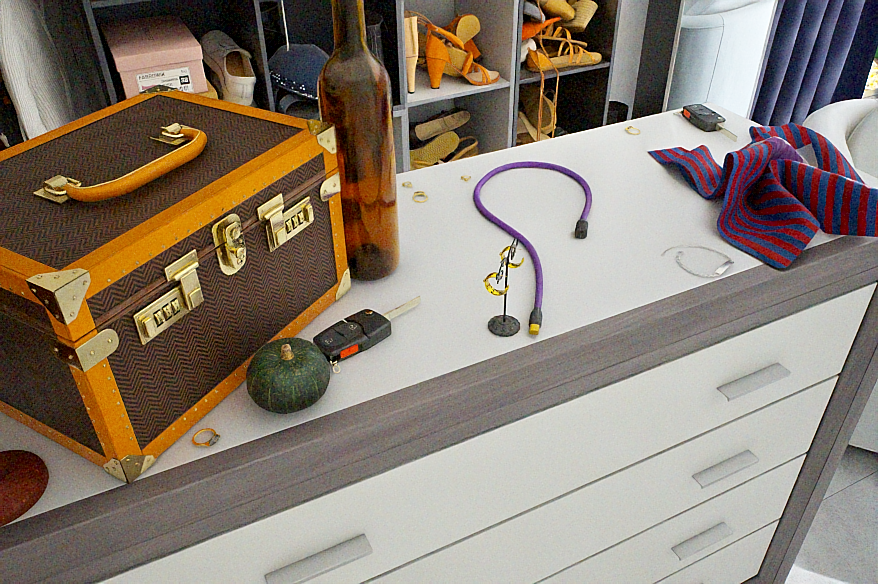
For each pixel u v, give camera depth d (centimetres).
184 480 58.2
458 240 87.0
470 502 78.4
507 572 89.9
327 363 64.6
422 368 68.6
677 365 82.6
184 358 59.4
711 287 78.6
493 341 71.7
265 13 187.4
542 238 87.2
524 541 87.9
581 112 239.1
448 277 80.8
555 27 224.4
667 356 79.8
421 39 208.3
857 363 102.1
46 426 60.3
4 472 55.8
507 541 86.1
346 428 62.5
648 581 110.8
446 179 99.9
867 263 87.6
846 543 165.0
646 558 106.1
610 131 112.3
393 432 65.2
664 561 109.5
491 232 88.4
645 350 76.2
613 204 93.7
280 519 66.2
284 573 69.4
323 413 64.0
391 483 70.7
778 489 114.7
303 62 181.8
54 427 59.9
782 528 123.3
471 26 202.1
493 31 207.3
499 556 87.1
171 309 56.1
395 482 70.9
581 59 219.3
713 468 99.5
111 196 56.3
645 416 85.3
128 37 168.5
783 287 81.9
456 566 83.9
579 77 235.0
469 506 78.7
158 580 63.3
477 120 230.4
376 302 77.2
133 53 158.9
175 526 59.3
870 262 87.8
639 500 95.6
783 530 123.8
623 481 91.0
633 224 89.5
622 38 268.8
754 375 90.9
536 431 77.0
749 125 113.4
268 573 69.4
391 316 74.1
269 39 191.3
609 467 87.7
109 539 56.9
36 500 56.5
